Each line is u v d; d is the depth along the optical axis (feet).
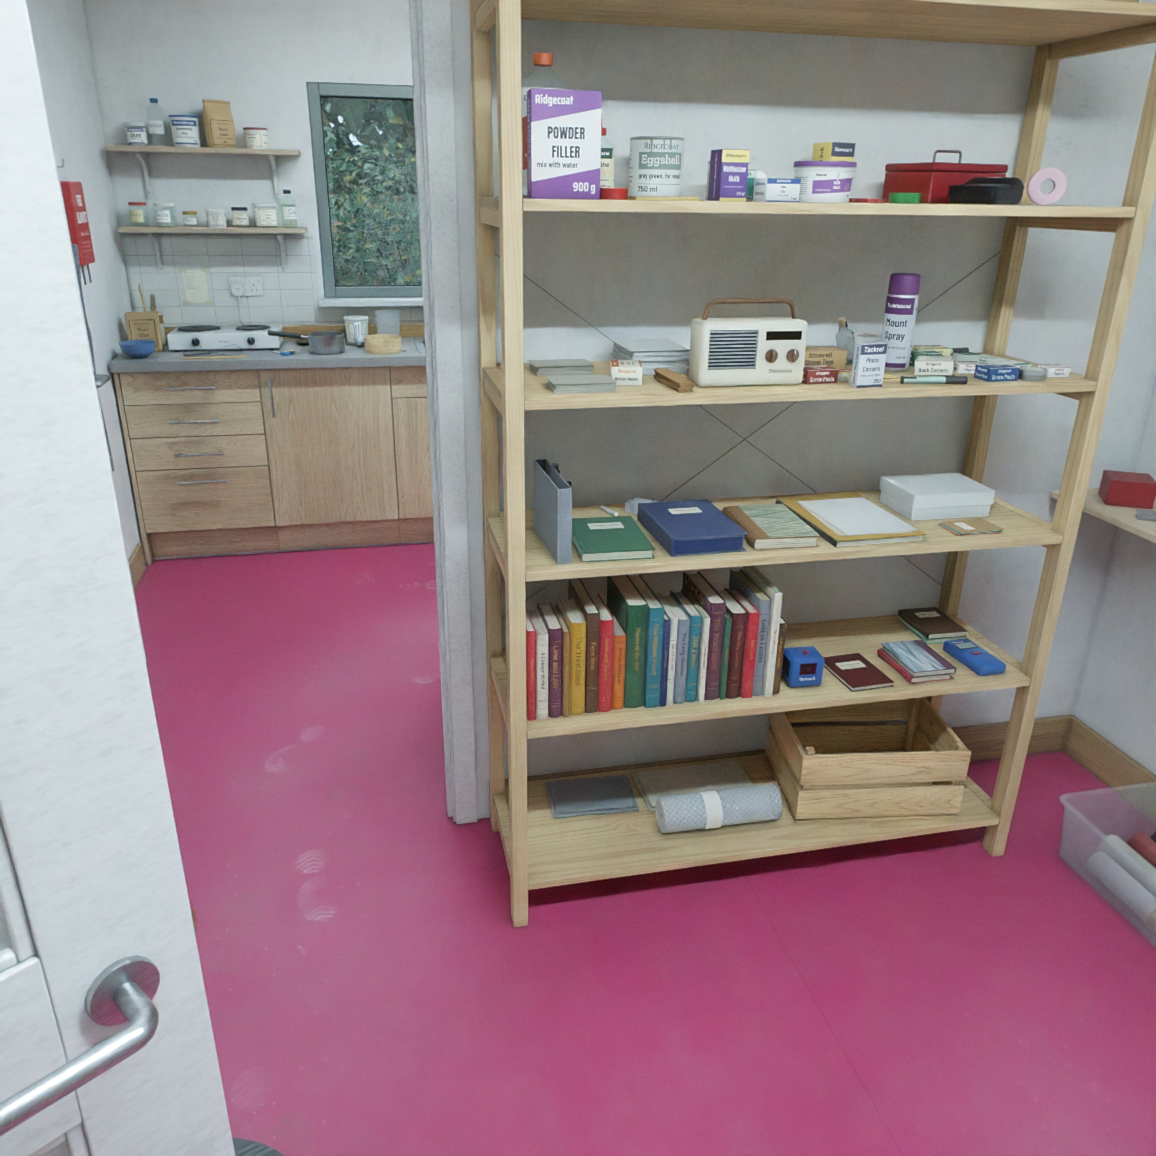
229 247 14.144
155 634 11.678
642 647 6.647
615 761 8.443
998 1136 5.600
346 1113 5.678
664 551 6.451
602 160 5.658
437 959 6.822
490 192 6.233
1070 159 7.245
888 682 7.150
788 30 6.277
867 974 6.749
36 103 1.683
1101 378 6.433
